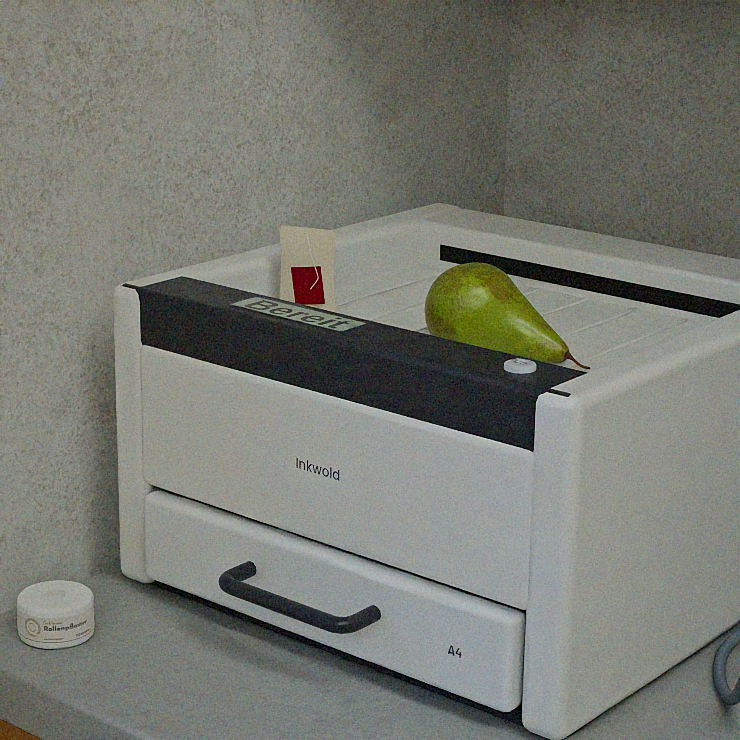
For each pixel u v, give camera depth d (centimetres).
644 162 149.4
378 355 107.3
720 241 146.5
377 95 143.8
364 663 114.4
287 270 126.3
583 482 101.0
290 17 134.6
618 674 108.6
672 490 109.2
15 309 120.6
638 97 148.4
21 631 117.3
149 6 124.0
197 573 120.3
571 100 152.6
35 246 120.7
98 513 130.1
